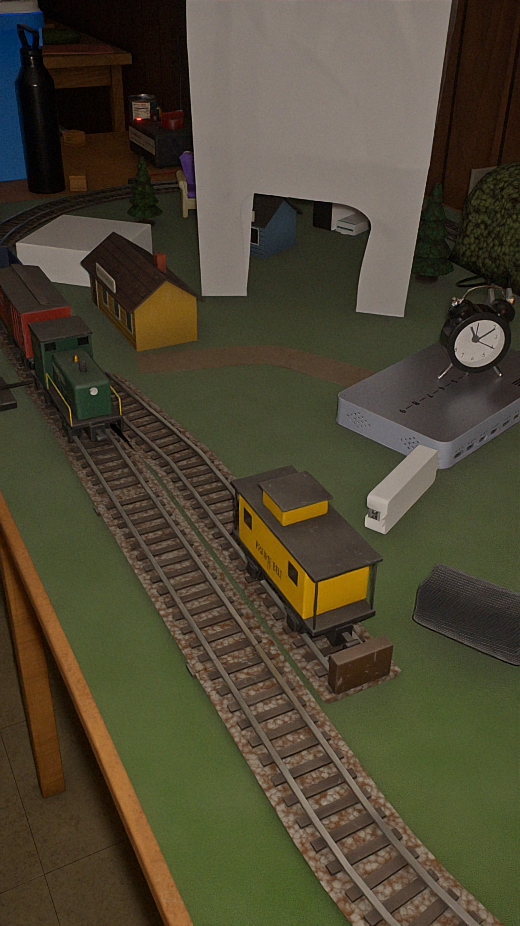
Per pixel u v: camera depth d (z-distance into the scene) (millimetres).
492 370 1033
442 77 1053
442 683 662
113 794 585
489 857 543
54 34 3154
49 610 724
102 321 1221
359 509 850
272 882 527
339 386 1067
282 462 920
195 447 919
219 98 1097
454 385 999
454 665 678
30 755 1527
